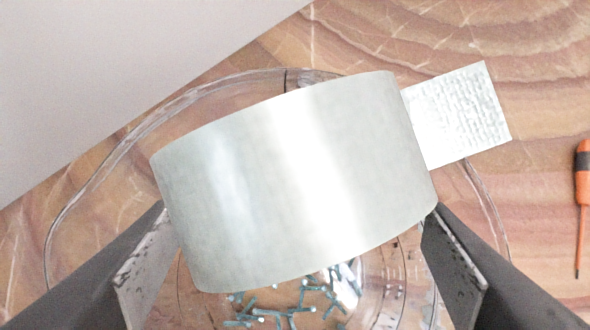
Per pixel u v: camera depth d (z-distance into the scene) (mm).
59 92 433
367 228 77
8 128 425
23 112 422
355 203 77
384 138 83
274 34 605
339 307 444
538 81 560
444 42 588
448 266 88
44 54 383
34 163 497
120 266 76
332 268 453
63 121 473
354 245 76
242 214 77
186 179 83
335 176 76
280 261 76
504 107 547
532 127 535
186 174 82
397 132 87
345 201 76
